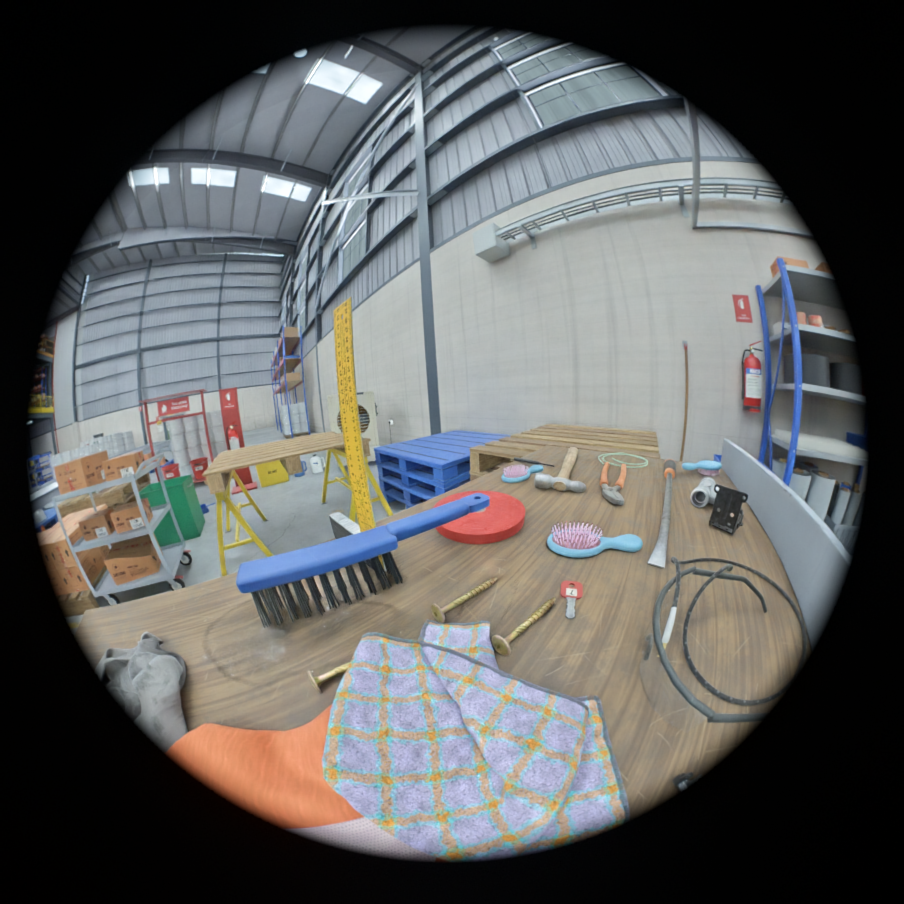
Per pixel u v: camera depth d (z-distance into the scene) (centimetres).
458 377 299.1
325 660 13.6
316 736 6.3
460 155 218.8
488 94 132.4
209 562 120.4
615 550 24.7
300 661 13.0
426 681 11.8
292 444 178.9
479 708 8.8
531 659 13.7
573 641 14.4
